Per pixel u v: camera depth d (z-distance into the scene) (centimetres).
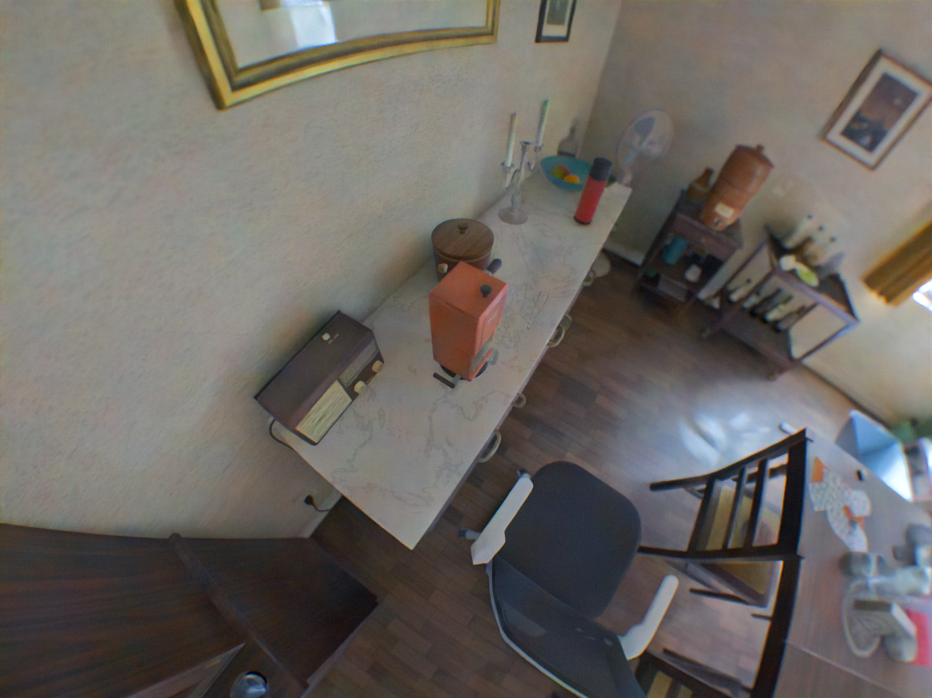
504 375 76.5
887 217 97.4
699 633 100.1
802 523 50.6
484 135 88.1
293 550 97.3
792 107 101.5
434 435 67.6
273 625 52.0
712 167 151.4
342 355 59.5
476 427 69.0
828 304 120.6
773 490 135.6
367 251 73.3
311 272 61.1
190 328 42.4
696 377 177.4
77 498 31.8
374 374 72.7
